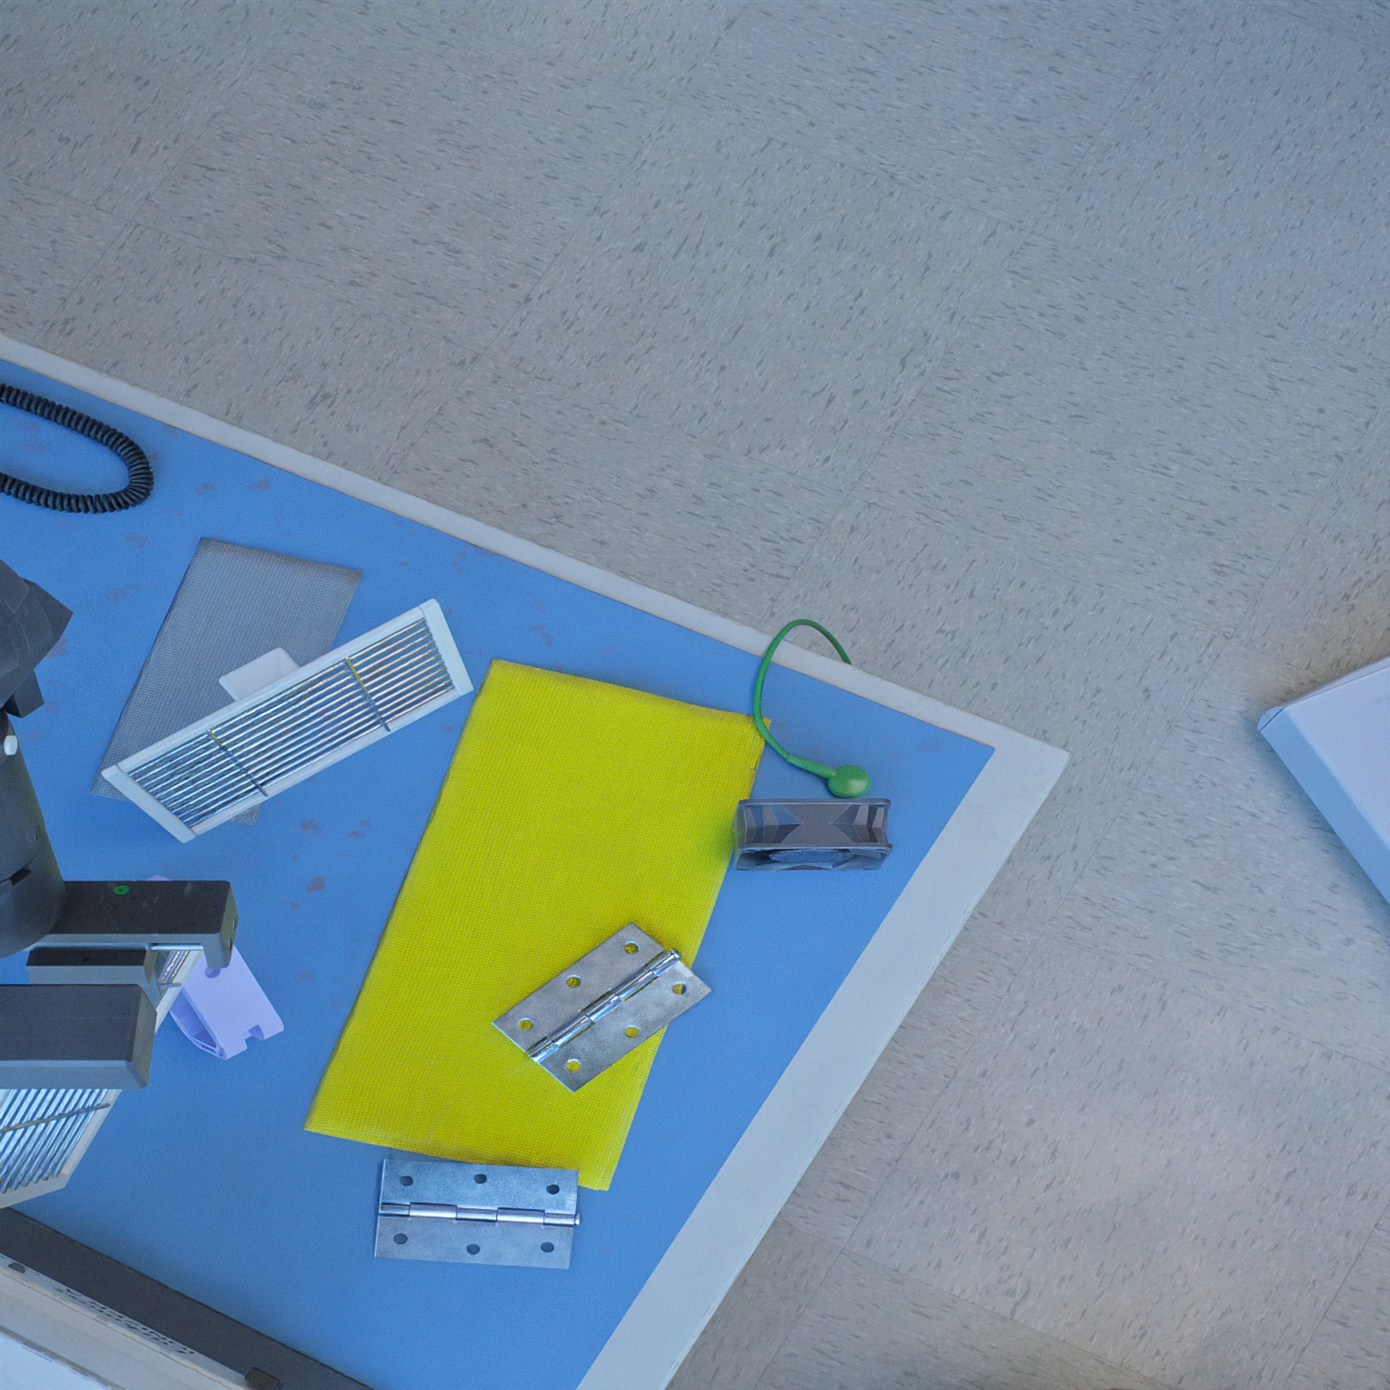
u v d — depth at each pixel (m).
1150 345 1.991
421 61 2.074
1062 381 1.982
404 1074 1.060
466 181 2.039
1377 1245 1.776
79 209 2.034
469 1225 1.038
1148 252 2.016
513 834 1.092
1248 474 1.957
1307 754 1.811
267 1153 1.052
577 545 1.942
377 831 1.095
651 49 2.076
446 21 2.085
